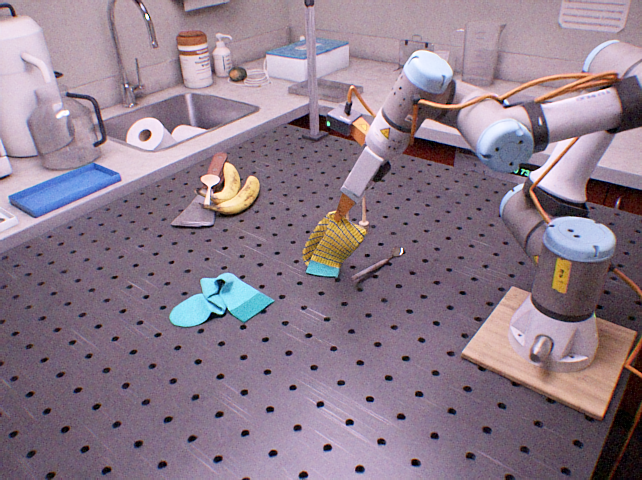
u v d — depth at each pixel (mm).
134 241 1145
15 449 706
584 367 772
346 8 2296
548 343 748
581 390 738
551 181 777
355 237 932
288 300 953
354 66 2235
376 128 763
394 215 1192
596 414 704
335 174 1384
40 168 1468
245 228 1171
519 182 1535
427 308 918
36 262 1091
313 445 695
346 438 702
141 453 695
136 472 671
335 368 809
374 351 836
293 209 1235
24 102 1458
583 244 683
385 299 947
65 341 884
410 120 726
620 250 1040
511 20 1892
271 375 802
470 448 681
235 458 683
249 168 1438
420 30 2128
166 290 992
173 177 1410
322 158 1474
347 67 2226
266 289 982
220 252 1094
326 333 876
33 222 1209
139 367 827
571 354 767
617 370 765
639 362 1551
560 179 771
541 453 670
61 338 891
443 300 934
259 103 1867
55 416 751
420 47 2065
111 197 1340
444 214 1187
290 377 797
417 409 737
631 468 1600
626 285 947
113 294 988
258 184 1297
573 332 744
